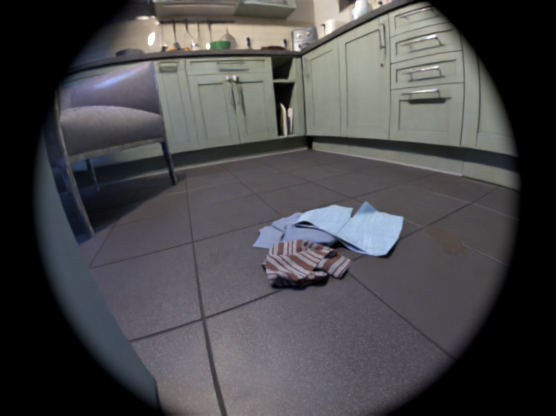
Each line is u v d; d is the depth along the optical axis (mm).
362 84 1338
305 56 1809
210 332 337
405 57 1015
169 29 1857
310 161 1605
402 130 1151
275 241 571
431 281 387
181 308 389
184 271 498
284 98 2178
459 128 869
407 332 297
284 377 261
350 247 523
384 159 1390
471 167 907
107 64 1318
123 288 447
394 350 275
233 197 980
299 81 1932
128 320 362
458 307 318
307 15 2348
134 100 1082
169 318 367
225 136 1814
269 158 1910
